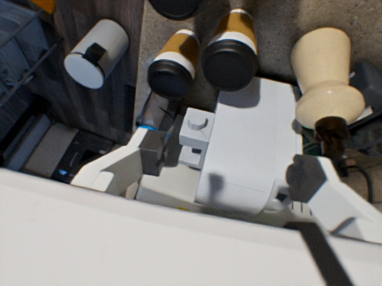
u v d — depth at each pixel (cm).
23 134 235.5
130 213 5.3
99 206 5.4
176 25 29.3
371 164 45.7
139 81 42.6
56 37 153.9
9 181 5.8
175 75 24.0
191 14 17.0
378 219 6.3
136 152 8.6
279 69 31.1
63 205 5.3
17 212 5.1
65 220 5.0
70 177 270.8
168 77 24.9
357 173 49.4
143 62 37.5
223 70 21.9
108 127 274.9
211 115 28.5
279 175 24.1
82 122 283.4
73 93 221.6
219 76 22.7
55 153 278.7
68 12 131.2
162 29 30.5
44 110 269.9
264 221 41.1
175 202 42.6
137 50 146.6
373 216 6.4
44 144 279.3
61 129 295.2
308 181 8.0
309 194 8.5
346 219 7.1
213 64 21.6
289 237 5.0
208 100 42.2
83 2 122.2
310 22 23.9
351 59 26.3
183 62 24.7
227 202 26.1
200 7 16.3
